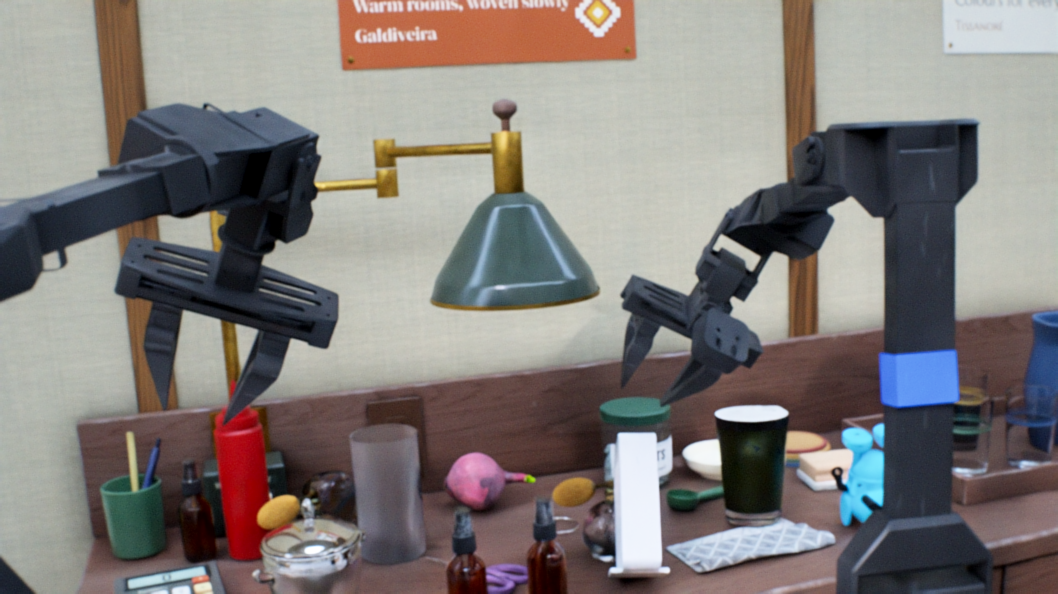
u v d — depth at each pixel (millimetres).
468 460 1295
